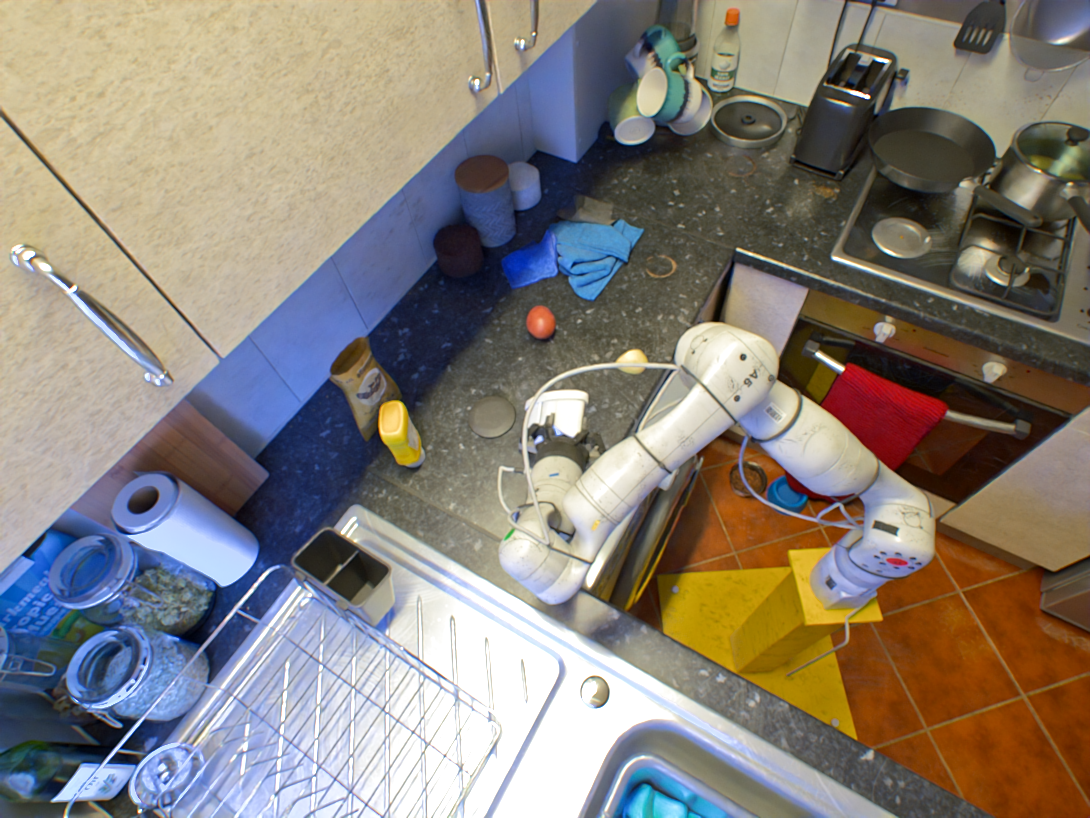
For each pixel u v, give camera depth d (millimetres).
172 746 810
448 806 839
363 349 1009
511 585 987
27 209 406
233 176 527
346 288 1168
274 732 865
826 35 1491
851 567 965
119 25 410
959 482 1621
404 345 1255
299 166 583
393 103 657
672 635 1788
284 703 912
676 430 667
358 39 584
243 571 1005
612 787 846
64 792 753
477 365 1222
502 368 1216
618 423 1141
